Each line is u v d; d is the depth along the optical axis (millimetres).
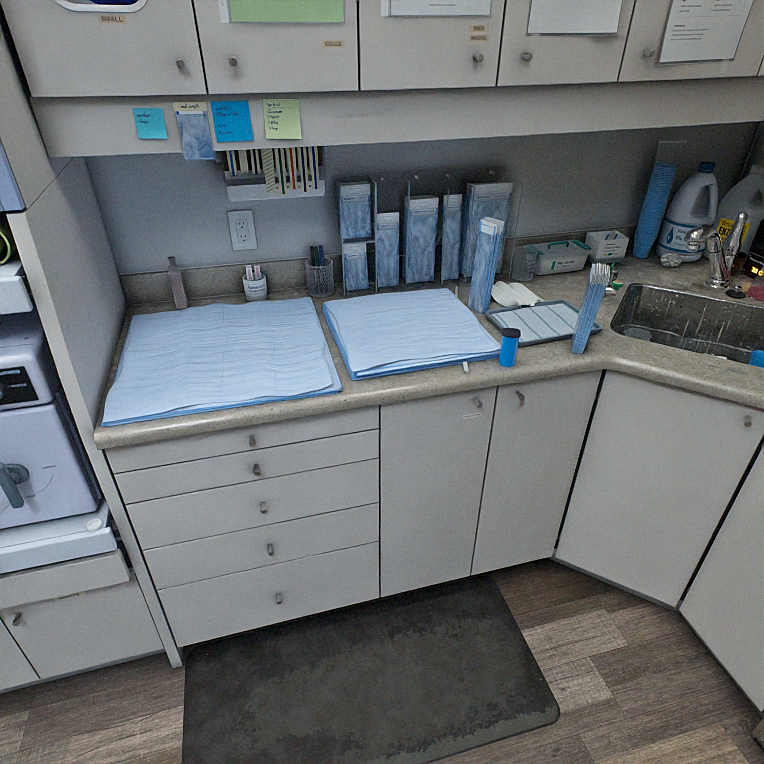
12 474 1128
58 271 1062
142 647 1550
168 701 1558
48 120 1075
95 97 1075
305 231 1649
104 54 1027
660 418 1415
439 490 1514
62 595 1305
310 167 1421
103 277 1391
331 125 1214
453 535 1642
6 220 1010
